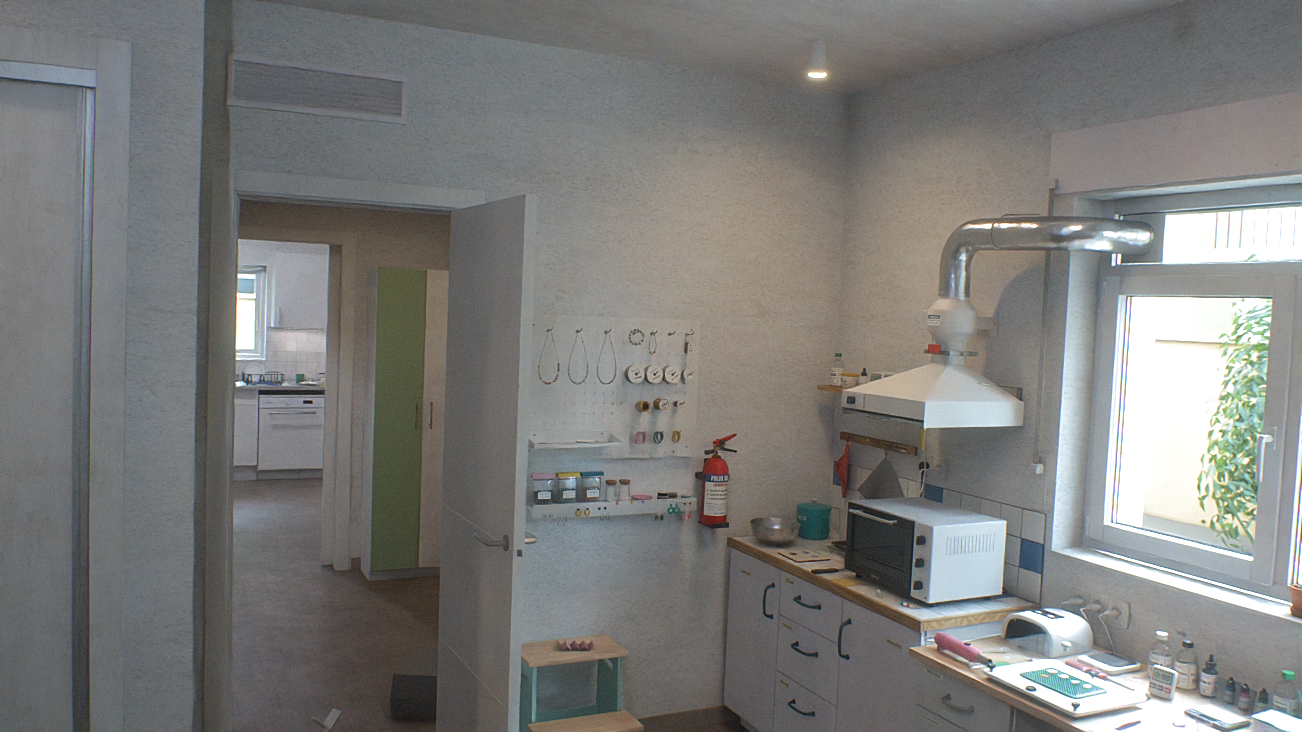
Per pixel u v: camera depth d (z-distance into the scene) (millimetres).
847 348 4421
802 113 4330
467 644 3452
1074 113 3321
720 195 4181
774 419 4369
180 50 2715
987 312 3657
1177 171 2959
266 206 6182
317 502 8627
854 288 4382
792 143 4318
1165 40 3011
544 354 3863
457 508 3569
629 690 4146
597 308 3973
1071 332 3356
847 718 3532
